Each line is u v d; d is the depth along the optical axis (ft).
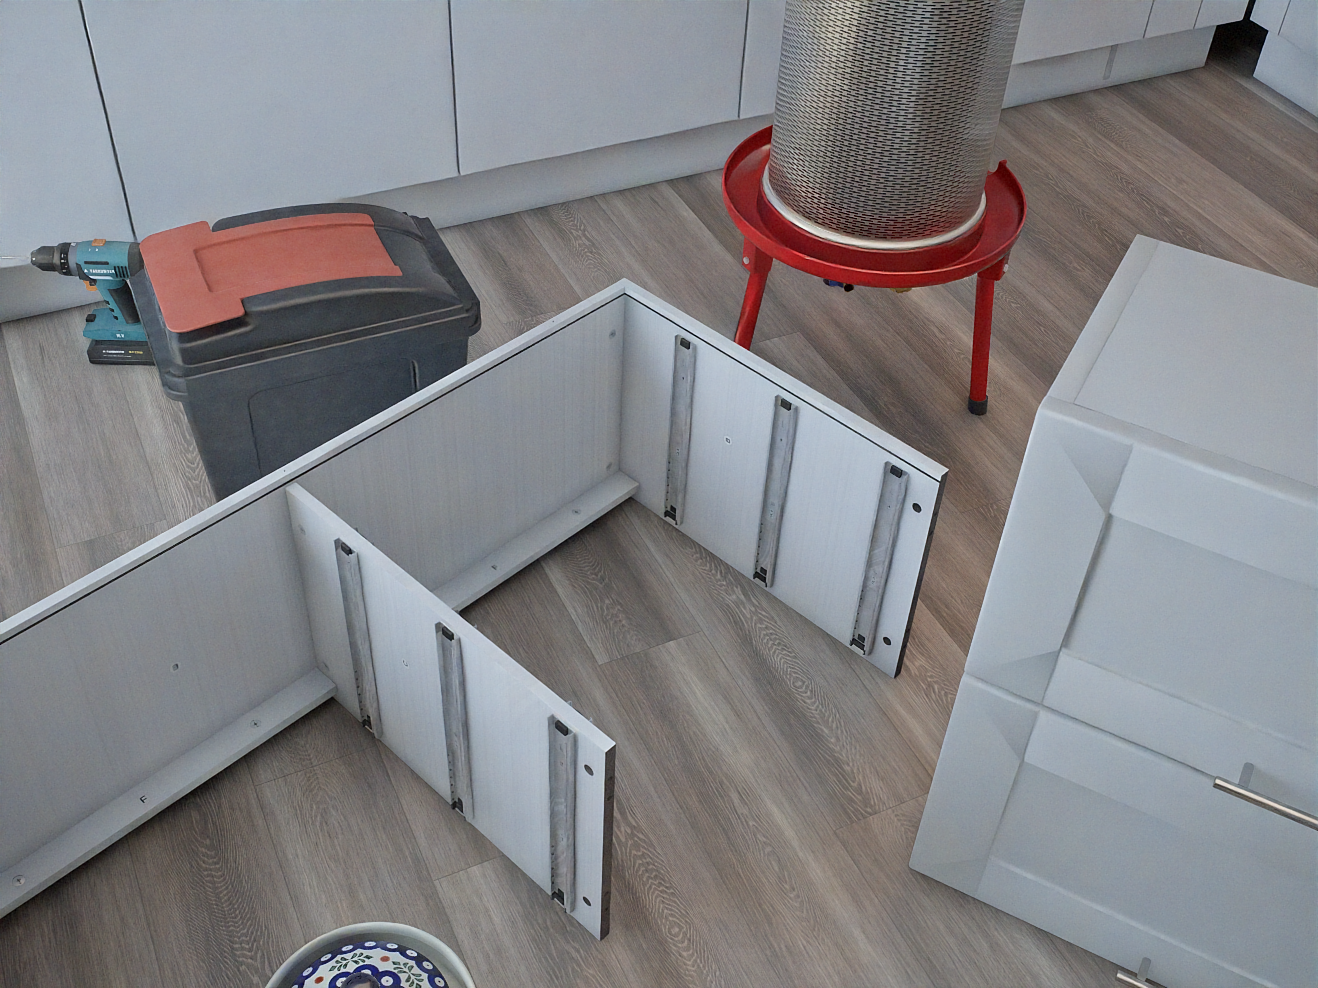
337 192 8.765
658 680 6.802
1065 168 10.440
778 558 7.057
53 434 7.887
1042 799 5.472
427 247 6.769
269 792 6.254
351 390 6.535
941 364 8.677
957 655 6.993
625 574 7.296
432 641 5.548
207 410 6.205
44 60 7.523
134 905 5.831
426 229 6.880
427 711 5.924
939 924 5.921
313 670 6.589
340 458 6.013
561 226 9.604
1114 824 5.361
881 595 6.609
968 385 8.539
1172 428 4.368
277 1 7.862
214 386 6.076
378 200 9.192
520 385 6.668
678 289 9.131
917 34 6.653
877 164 7.121
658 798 6.316
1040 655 5.009
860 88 7.039
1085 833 5.467
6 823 5.647
